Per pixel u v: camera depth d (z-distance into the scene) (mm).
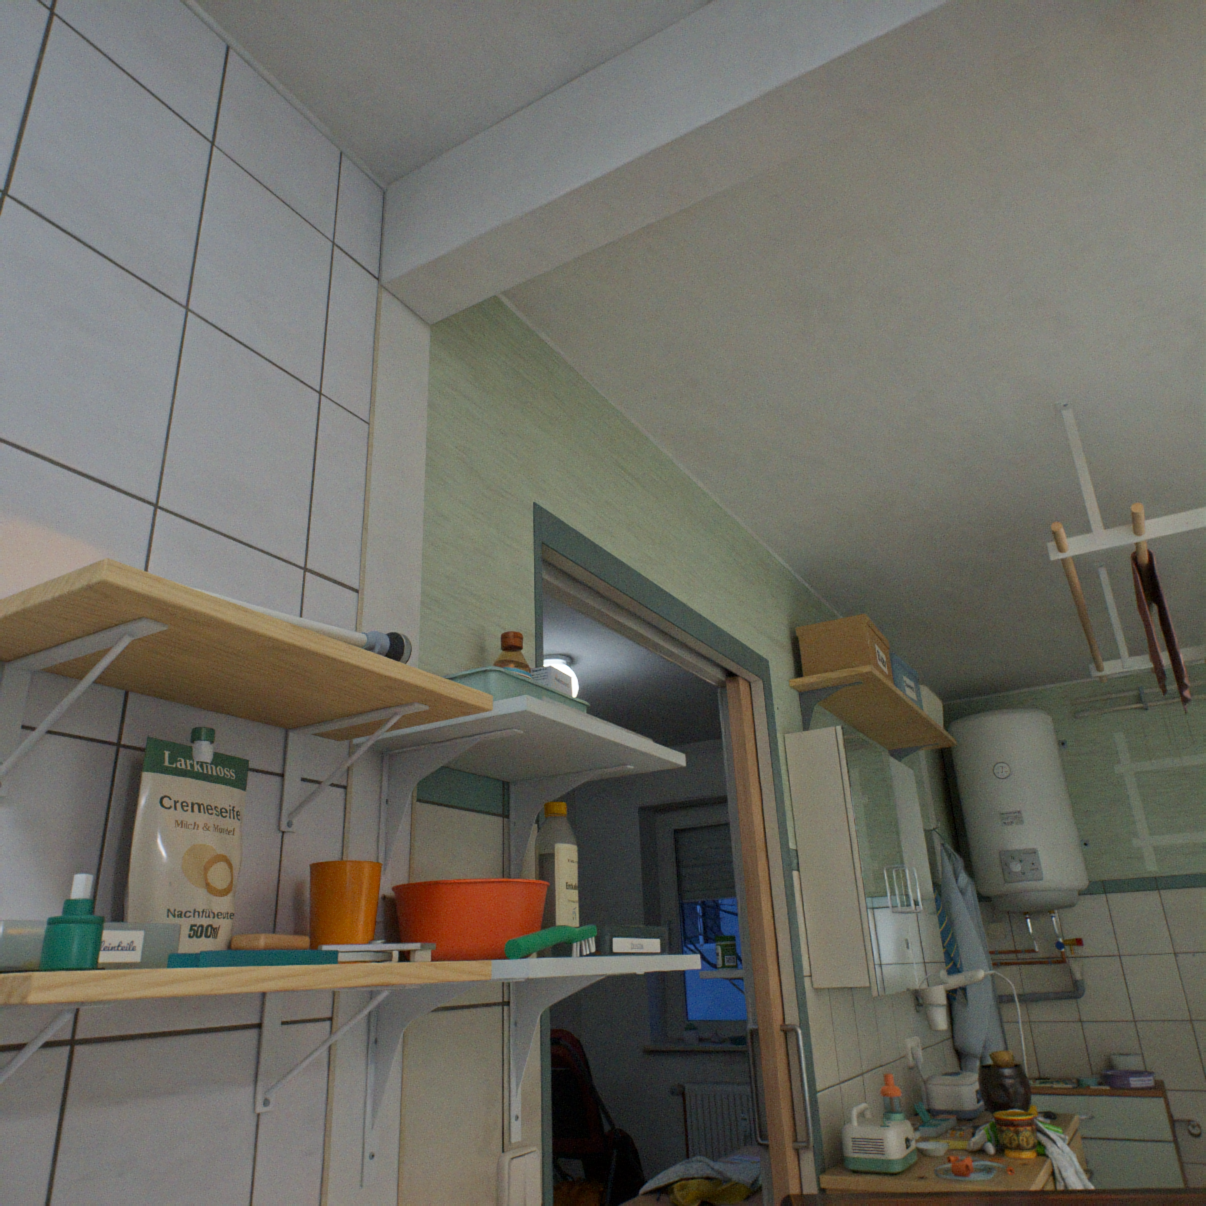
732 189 1493
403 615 1264
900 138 1412
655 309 1759
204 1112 862
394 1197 1031
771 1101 2093
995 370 1987
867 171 1469
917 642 3704
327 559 1162
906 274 1695
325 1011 1006
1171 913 3872
